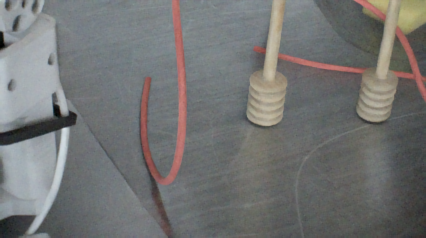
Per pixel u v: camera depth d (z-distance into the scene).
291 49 0.503
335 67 0.482
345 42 0.514
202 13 0.532
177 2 0.369
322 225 0.376
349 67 0.482
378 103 0.436
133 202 0.362
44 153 0.308
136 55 0.485
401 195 0.396
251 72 0.479
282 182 0.400
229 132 0.430
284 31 0.520
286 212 0.382
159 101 0.449
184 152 0.414
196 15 0.529
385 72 0.433
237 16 0.532
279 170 0.407
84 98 0.446
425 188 0.402
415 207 0.389
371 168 0.413
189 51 0.493
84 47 0.489
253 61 0.489
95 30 0.505
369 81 0.433
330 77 0.480
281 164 0.411
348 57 0.500
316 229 0.373
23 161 0.302
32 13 0.268
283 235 0.369
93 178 0.374
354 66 0.492
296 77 0.478
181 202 0.383
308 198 0.391
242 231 0.369
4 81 0.266
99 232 0.345
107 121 0.431
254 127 0.435
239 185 0.396
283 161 0.413
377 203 0.391
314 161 0.415
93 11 0.524
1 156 0.306
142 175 0.397
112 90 0.454
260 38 0.511
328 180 0.403
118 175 0.377
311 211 0.383
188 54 0.490
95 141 0.396
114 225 0.349
